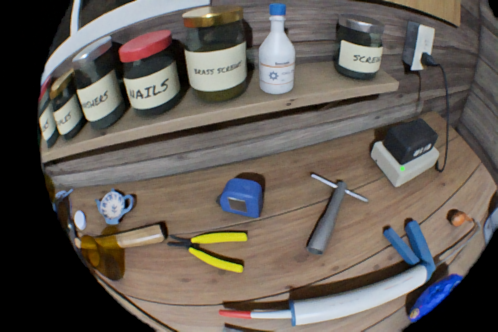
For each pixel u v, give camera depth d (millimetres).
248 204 355
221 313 207
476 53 630
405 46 456
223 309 232
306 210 398
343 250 327
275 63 287
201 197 412
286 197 421
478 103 713
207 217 377
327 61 424
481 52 606
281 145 513
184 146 427
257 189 359
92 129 247
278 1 326
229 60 264
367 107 539
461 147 516
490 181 380
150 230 310
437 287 158
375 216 378
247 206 359
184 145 426
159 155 417
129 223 334
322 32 385
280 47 280
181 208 386
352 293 225
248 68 381
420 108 640
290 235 356
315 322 215
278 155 510
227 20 235
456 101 751
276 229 366
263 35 355
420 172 441
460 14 461
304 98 319
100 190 379
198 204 398
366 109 542
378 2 375
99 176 383
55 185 312
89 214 313
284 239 350
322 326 206
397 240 307
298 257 321
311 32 378
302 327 208
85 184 374
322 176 462
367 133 572
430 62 411
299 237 353
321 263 310
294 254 326
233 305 241
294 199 418
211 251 322
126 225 328
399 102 577
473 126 769
